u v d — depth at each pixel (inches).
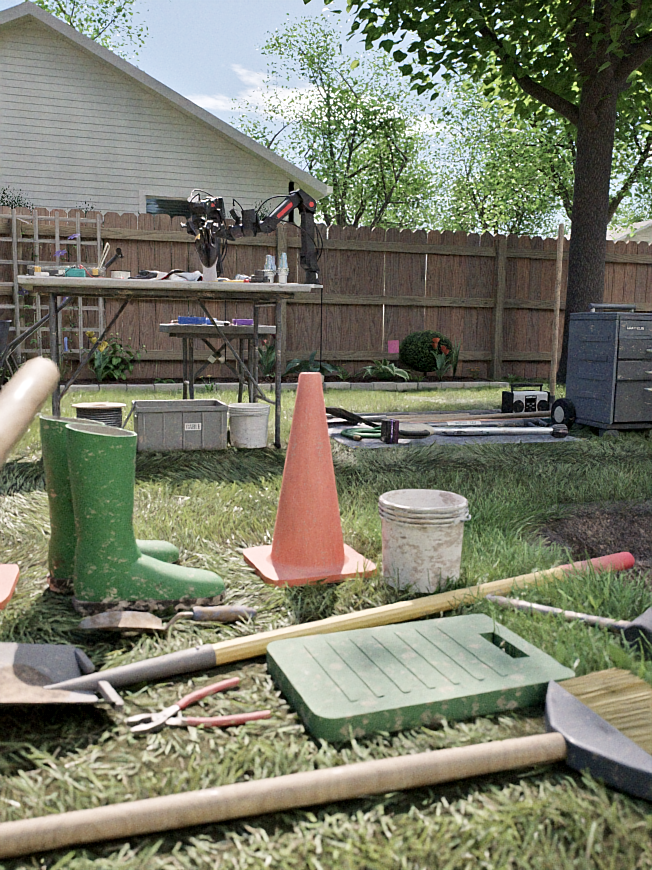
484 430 154.11
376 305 302.37
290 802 35.94
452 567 66.93
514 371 324.43
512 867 32.96
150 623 57.48
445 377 298.47
